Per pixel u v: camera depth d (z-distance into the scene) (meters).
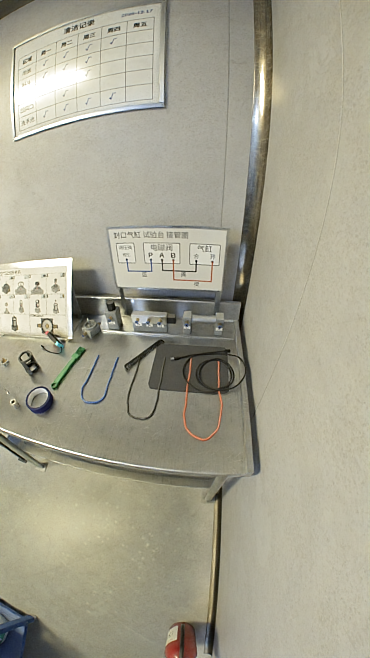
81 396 0.663
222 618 0.418
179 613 0.537
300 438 0.334
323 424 0.271
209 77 0.453
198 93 0.494
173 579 0.706
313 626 0.090
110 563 0.745
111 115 0.543
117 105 0.517
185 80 0.464
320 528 0.202
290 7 0.142
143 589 0.645
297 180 0.380
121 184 0.707
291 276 0.440
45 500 0.966
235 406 0.660
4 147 0.568
